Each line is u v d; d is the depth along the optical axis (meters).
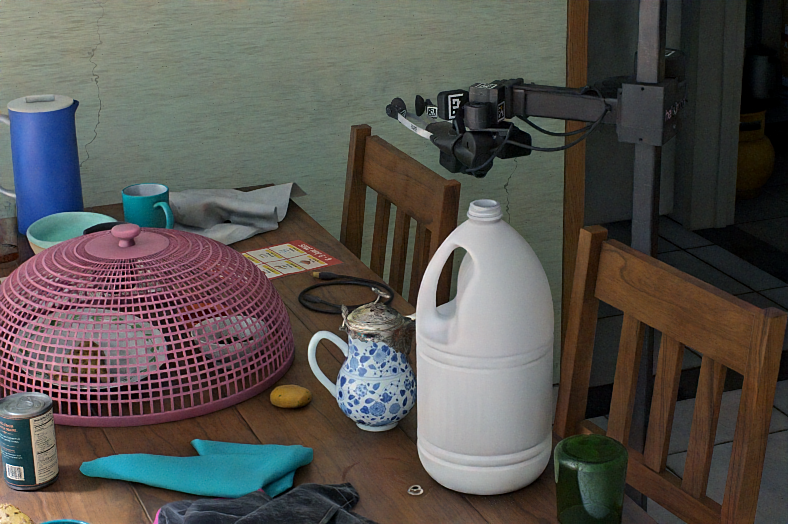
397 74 3.376
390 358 2.040
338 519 1.813
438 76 3.412
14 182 2.842
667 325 2.237
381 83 3.368
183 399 2.183
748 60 6.180
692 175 5.066
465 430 1.867
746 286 4.658
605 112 2.605
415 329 2.067
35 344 2.325
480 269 1.822
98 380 2.093
